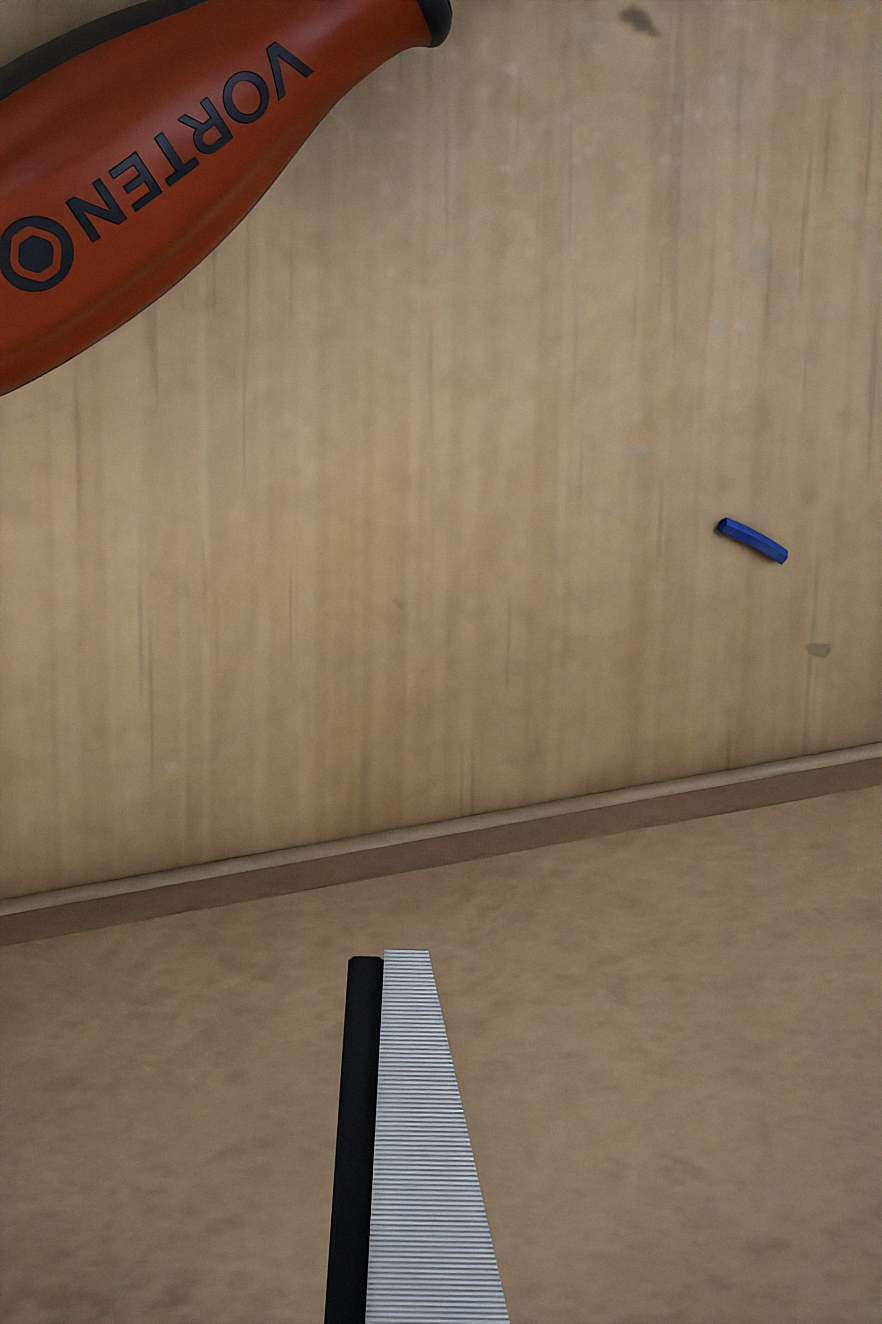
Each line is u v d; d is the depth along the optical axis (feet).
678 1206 0.848
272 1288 0.819
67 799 1.092
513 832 1.127
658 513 1.127
